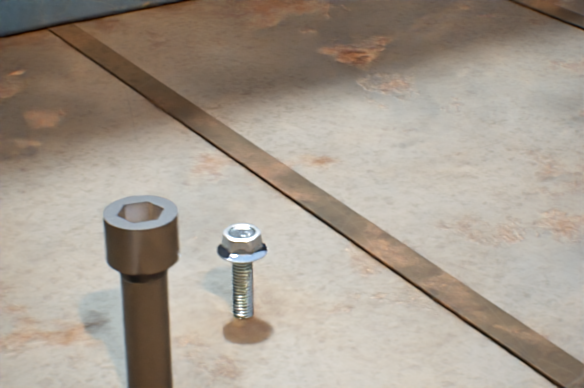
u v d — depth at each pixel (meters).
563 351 0.356
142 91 0.520
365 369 0.350
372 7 0.618
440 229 0.421
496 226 0.423
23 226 0.422
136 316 0.323
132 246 0.311
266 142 0.481
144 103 0.513
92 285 0.389
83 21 0.599
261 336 0.365
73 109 0.508
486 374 0.349
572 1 0.627
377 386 0.343
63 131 0.489
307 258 0.404
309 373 0.349
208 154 0.471
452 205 0.436
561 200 0.440
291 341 0.362
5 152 0.472
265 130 0.490
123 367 0.351
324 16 0.606
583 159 0.469
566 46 0.572
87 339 0.363
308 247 0.410
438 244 0.412
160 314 0.325
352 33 0.586
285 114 0.504
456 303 0.378
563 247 0.411
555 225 0.424
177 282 0.391
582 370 0.348
